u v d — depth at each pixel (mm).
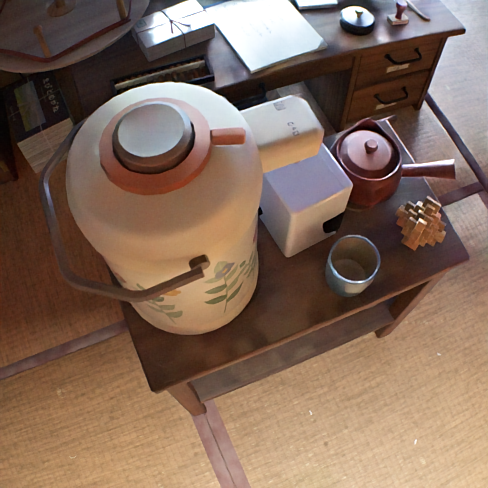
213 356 694
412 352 1150
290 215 624
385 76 1176
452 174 692
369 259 689
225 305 641
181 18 999
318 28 1039
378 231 750
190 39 1005
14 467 1076
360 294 719
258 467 1075
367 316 1028
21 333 1186
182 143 427
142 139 429
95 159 454
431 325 1170
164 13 1005
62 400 1131
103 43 935
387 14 1059
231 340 701
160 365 692
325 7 1063
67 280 479
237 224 466
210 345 700
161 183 431
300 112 493
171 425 1110
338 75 1186
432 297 1193
